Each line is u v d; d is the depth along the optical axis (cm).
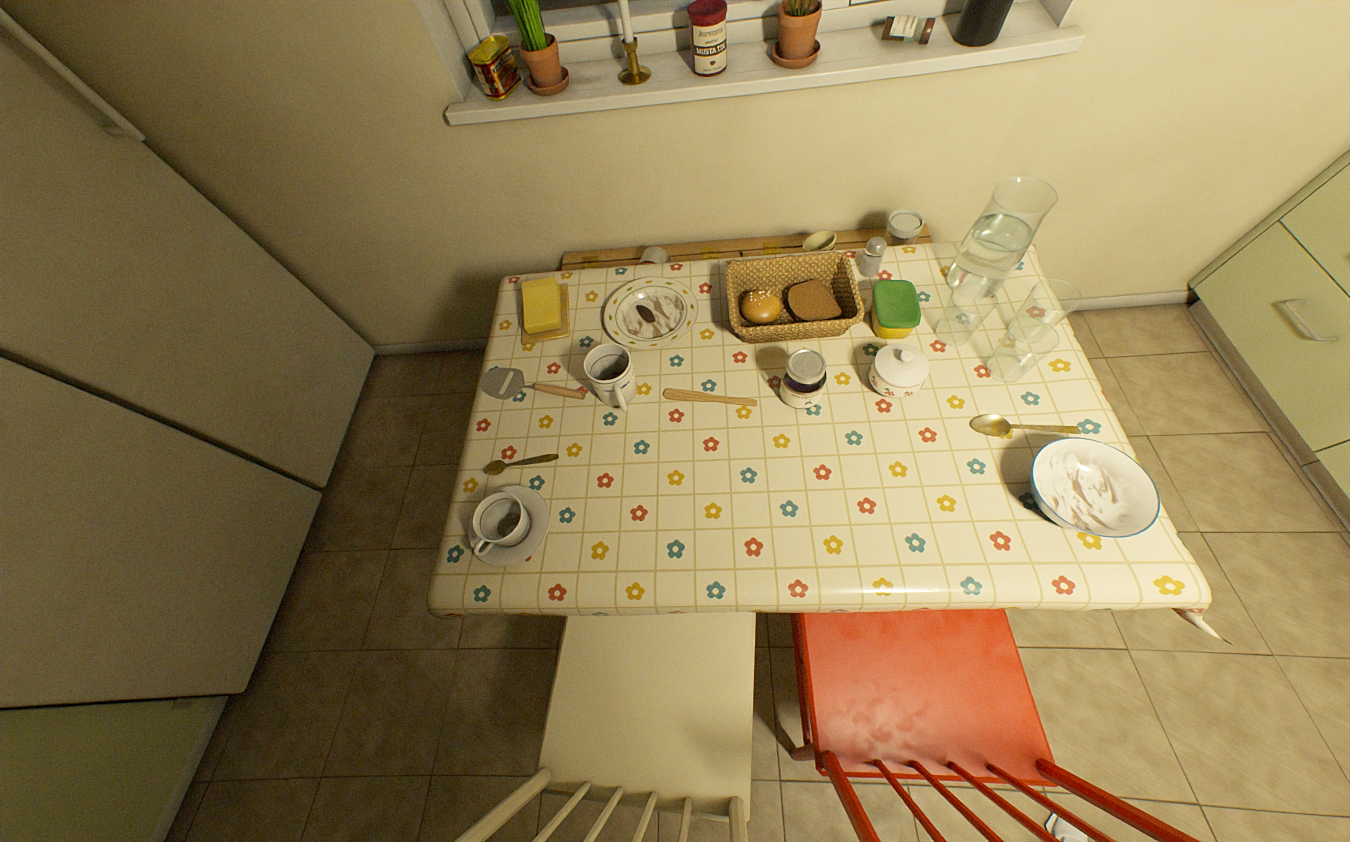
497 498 78.0
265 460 148.2
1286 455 146.3
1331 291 131.1
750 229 146.2
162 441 122.3
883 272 98.2
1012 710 86.0
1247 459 146.6
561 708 93.1
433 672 140.9
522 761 128.4
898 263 98.7
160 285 123.9
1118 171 130.5
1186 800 113.2
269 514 148.1
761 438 83.8
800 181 132.1
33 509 101.6
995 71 109.1
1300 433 138.3
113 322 114.7
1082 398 80.6
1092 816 113.0
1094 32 103.6
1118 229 146.6
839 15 109.6
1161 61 108.8
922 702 87.7
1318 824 110.2
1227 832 110.5
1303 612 127.9
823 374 78.3
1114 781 115.4
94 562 109.8
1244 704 120.2
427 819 124.9
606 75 113.4
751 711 90.3
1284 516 138.6
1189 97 115.3
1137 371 163.4
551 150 124.5
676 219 143.1
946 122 118.4
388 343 195.3
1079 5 99.6
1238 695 121.0
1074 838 108.6
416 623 148.1
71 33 106.0
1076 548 70.2
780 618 138.4
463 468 87.0
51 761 105.3
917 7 108.7
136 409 120.5
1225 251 154.5
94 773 111.5
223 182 133.8
